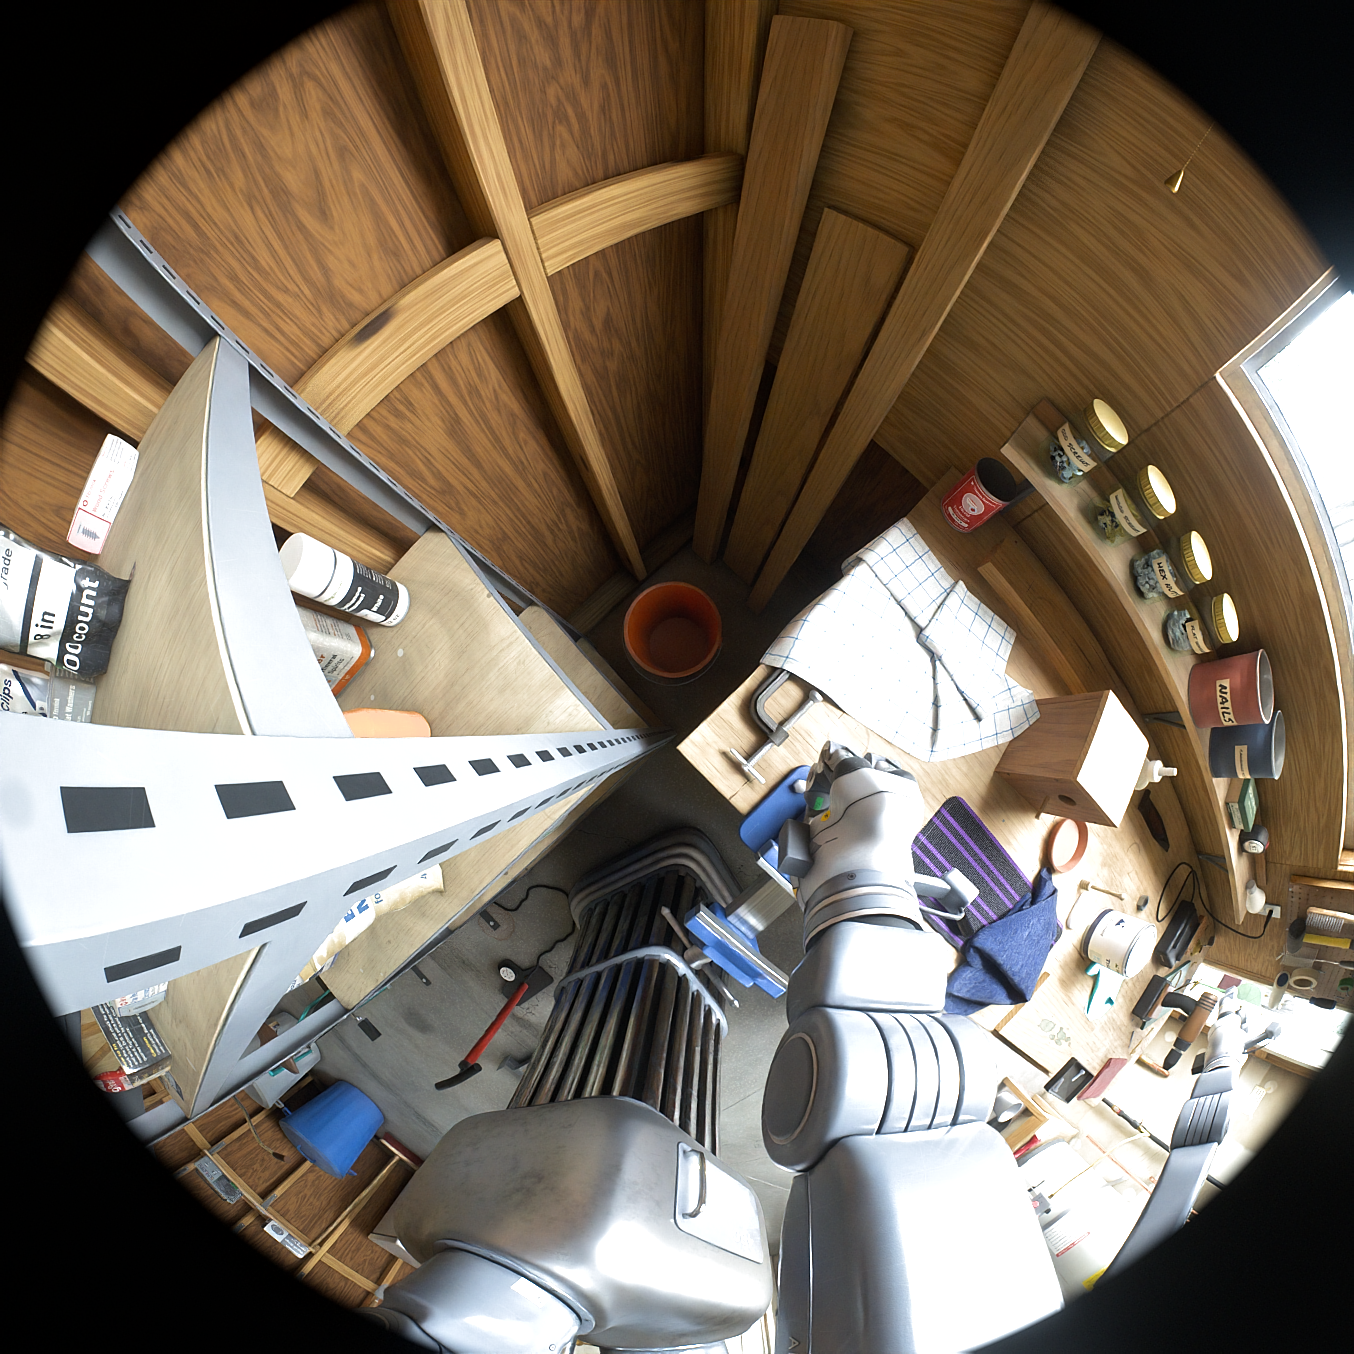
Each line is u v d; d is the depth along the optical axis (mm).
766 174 310
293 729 78
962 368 443
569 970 748
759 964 366
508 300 348
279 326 195
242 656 71
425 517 504
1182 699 336
